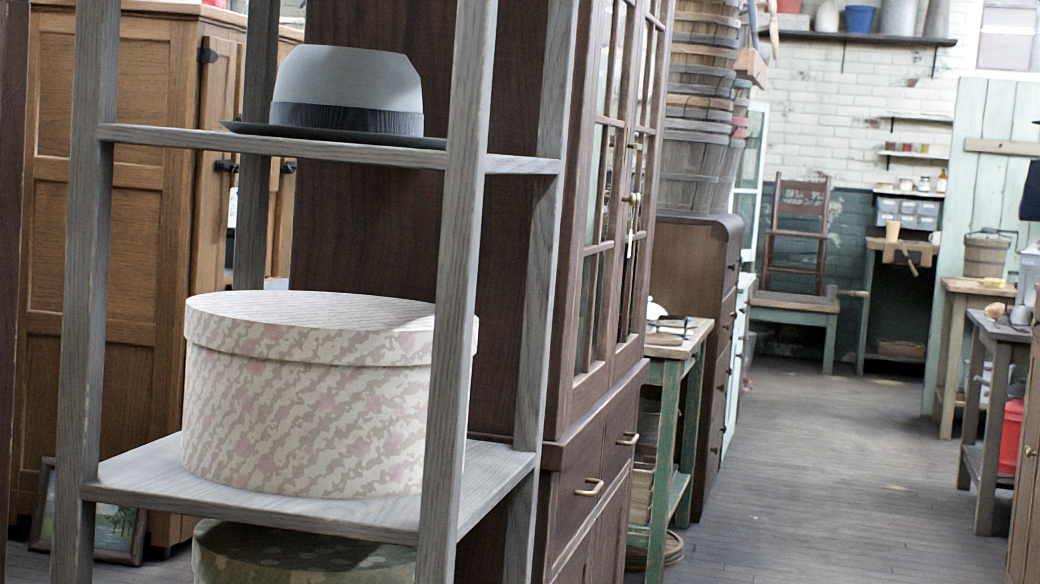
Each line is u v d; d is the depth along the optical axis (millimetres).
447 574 1449
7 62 3068
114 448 4096
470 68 1394
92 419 1535
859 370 9143
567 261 1919
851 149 9599
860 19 9284
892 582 4495
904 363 9637
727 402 5987
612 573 2748
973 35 9366
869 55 9519
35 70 4042
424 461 1440
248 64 1907
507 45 1912
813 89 9620
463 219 1409
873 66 9522
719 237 4922
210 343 1569
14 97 3091
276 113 1623
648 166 2695
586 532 2312
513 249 1934
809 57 9606
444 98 1938
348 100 1592
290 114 1604
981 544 5068
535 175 1832
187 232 3985
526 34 1905
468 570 1988
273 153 1448
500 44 1914
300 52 1618
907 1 9186
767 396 7973
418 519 1489
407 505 1542
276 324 1523
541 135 1826
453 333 1421
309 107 1594
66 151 4050
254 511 1486
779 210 9514
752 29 5853
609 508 2557
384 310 1720
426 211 1957
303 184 1994
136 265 4032
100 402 1548
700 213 5048
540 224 1836
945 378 7055
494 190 1933
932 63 9435
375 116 1602
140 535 4033
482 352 1957
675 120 4903
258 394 1540
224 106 4101
